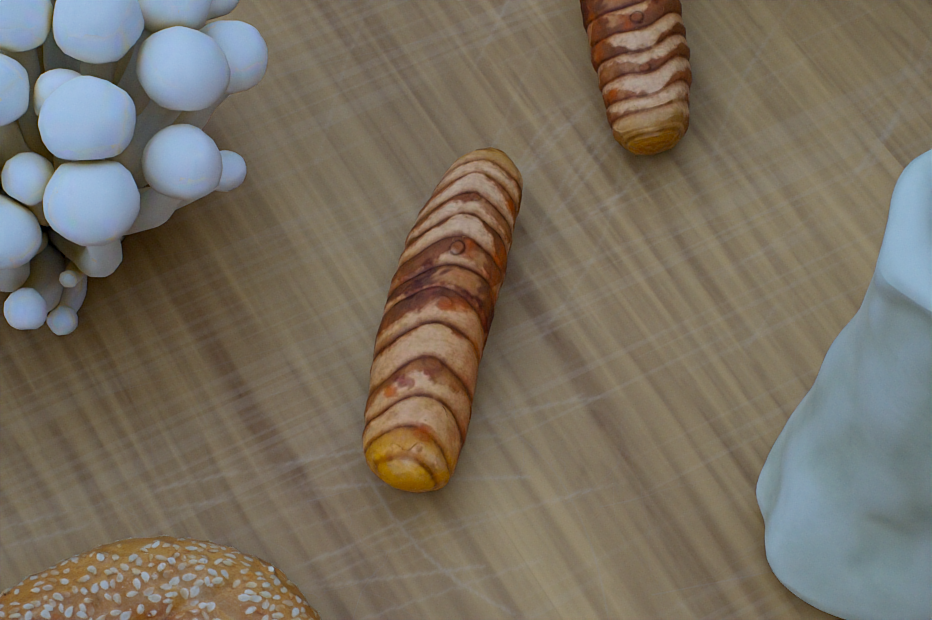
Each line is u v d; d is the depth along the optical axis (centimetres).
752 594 40.0
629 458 41.7
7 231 37.9
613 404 42.4
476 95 46.8
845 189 45.6
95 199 37.4
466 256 41.8
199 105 38.9
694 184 45.6
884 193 45.5
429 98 46.7
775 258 44.5
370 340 43.1
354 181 45.4
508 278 44.0
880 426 34.5
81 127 37.1
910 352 32.4
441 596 39.9
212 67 38.6
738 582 40.2
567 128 46.4
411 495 41.1
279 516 40.8
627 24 45.3
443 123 46.4
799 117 46.7
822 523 37.9
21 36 37.8
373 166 45.6
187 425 41.9
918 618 38.7
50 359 42.7
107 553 37.7
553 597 39.9
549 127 46.4
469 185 42.8
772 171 45.8
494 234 42.4
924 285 30.9
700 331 43.4
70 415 41.9
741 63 47.5
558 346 43.1
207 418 42.0
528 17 48.2
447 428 39.9
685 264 44.4
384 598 39.8
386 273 44.0
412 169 45.6
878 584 38.3
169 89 38.4
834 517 37.6
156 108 40.0
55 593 36.9
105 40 37.7
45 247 42.3
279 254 44.3
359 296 43.7
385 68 47.2
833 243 44.7
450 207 42.5
